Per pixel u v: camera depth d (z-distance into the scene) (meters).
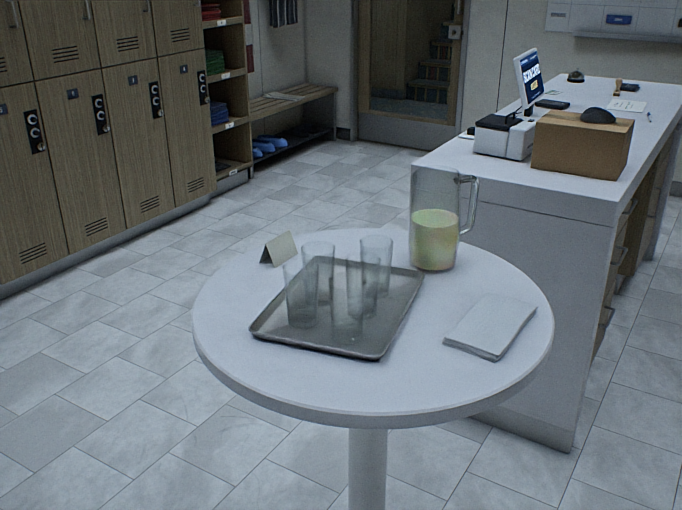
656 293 3.229
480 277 1.423
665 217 4.093
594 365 2.691
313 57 5.510
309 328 1.235
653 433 2.324
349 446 1.495
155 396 2.518
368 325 1.244
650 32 4.124
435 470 2.167
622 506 2.028
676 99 2.944
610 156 1.949
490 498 2.059
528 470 2.166
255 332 1.192
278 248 1.481
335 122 5.563
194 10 3.739
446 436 2.313
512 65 4.666
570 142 1.993
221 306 1.315
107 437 2.313
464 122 5.017
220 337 1.213
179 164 3.916
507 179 1.990
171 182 3.894
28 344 2.841
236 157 4.672
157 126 3.701
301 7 5.349
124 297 3.207
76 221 3.380
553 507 2.026
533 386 2.199
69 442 2.291
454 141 2.357
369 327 1.237
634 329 2.935
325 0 5.253
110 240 3.690
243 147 4.601
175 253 3.649
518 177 2.006
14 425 2.371
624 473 2.152
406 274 1.417
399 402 1.043
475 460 2.207
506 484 2.111
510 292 1.363
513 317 1.241
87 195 3.401
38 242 3.217
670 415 2.411
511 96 4.752
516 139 2.119
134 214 3.705
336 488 2.097
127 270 3.465
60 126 3.174
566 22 4.360
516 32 4.567
